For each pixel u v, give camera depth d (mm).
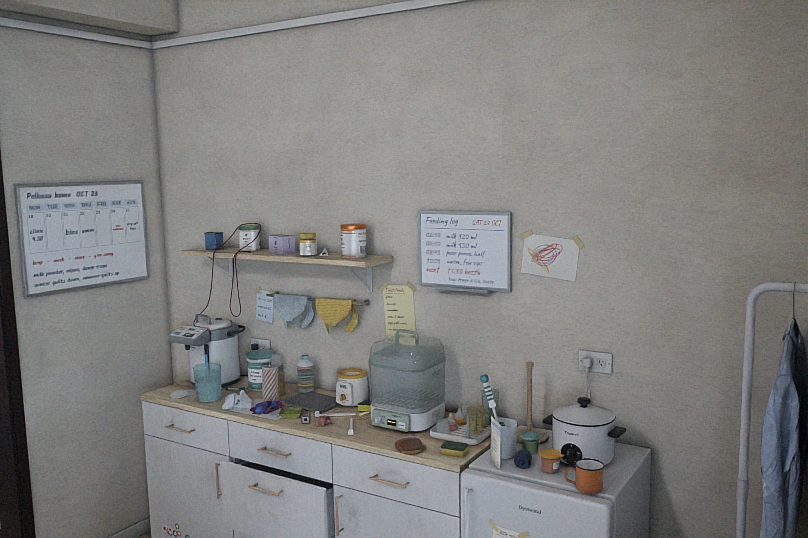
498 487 2294
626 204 2483
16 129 3059
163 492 3250
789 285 1968
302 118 3174
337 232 3150
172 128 3612
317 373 3308
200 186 3558
